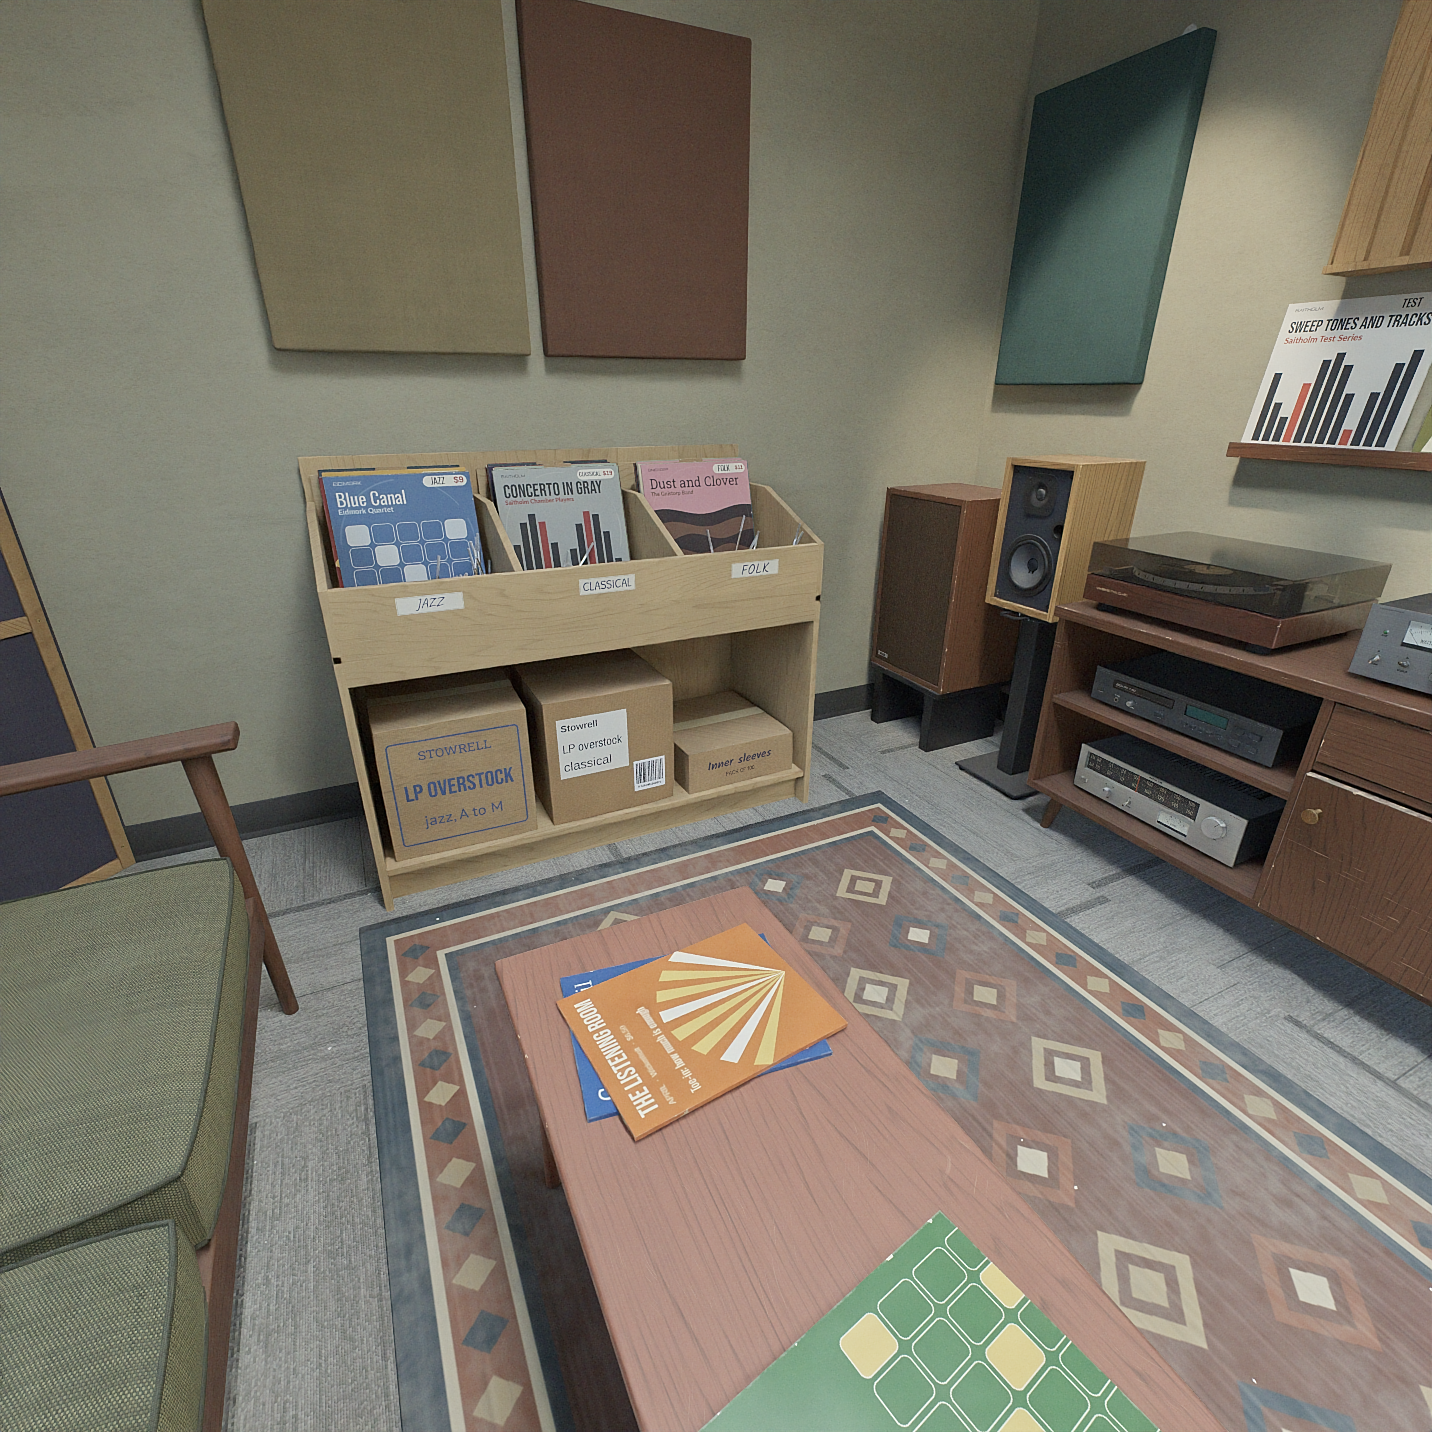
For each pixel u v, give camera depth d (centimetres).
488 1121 122.4
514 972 95.6
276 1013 144.2
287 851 194.9
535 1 159.2
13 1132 74.3
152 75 142.4
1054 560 195.5
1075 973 153.8
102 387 155.3
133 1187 71.4
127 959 97.0
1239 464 187.9
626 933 102.6
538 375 191.0
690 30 173.6
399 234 163.5
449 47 155.8
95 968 95.7
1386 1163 116.0
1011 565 208.2
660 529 180.9
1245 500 188.1
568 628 166.7
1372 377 159.3
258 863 189.9
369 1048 136.0
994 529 221.8
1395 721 127.5
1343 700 133.0
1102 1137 120.0
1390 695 129.6
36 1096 77.8
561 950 99.4
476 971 154.0
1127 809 184.1
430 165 161.5
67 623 167.0
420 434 184.2
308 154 152.1
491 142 164.7
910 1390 55.2
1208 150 181.8
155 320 155.2
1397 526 162.0
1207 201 184.0
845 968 155.0
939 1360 56.9
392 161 158.4
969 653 236.2
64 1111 76.4
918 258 225.5
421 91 156.4
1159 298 197.3
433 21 153.2
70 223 144.7
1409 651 128.5
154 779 186.0
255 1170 115.2
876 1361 56.9
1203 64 176.9
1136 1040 138.0
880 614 257.5
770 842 198.3
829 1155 72.8
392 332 169.4
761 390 218.8
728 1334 59.0
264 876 184.8
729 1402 55.0
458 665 158.9
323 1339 94.7
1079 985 150.7
